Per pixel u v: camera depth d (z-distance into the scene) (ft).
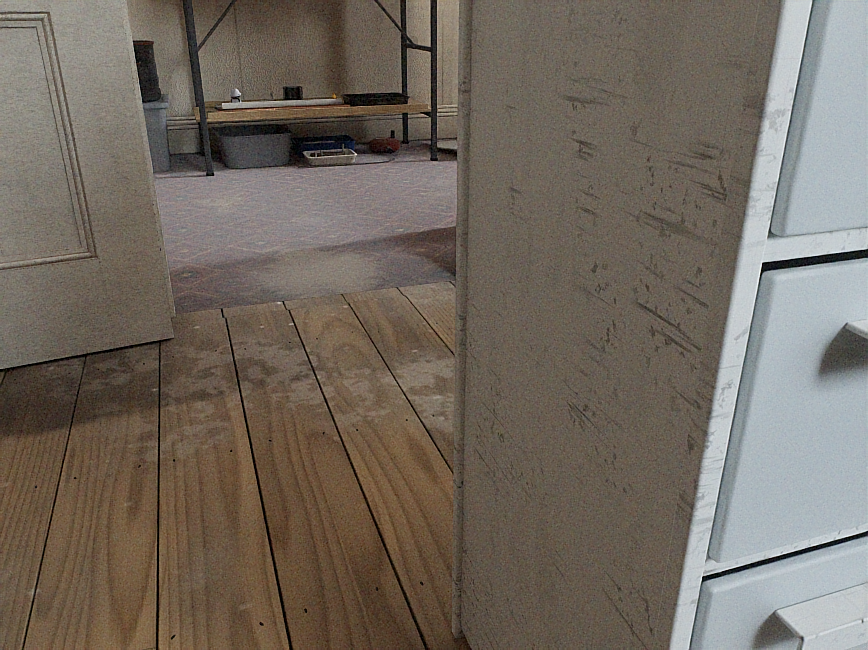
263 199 9.510
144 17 11.410
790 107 1.038
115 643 2.936
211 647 2.918
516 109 1.822
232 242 7.815
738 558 1.420
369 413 4.575
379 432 4.373
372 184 10.289
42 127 4.686
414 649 2.910
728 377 1.206
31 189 4.786
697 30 1.163
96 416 4.541
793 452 1.313
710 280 1.212
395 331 5.710
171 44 11.674
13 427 4.423
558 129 1.633
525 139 1.796
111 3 4.575
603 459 1.637
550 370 1.834
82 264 5.056
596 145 1.492
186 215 8.799
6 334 4.999
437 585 3.228
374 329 5.745
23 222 4.835
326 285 6.634
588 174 1.536
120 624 3.026
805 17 0.989
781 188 1.098
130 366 5.162
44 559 3.380
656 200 1.324
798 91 1.044
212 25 11.758
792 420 1.279
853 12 0.995
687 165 1.229
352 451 4.190
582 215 1.582
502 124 1.913
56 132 4.732
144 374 5.052
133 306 5.317
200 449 4.207
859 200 1.130
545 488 1.959
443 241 7.849
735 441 1.272
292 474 3.985
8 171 4.690
